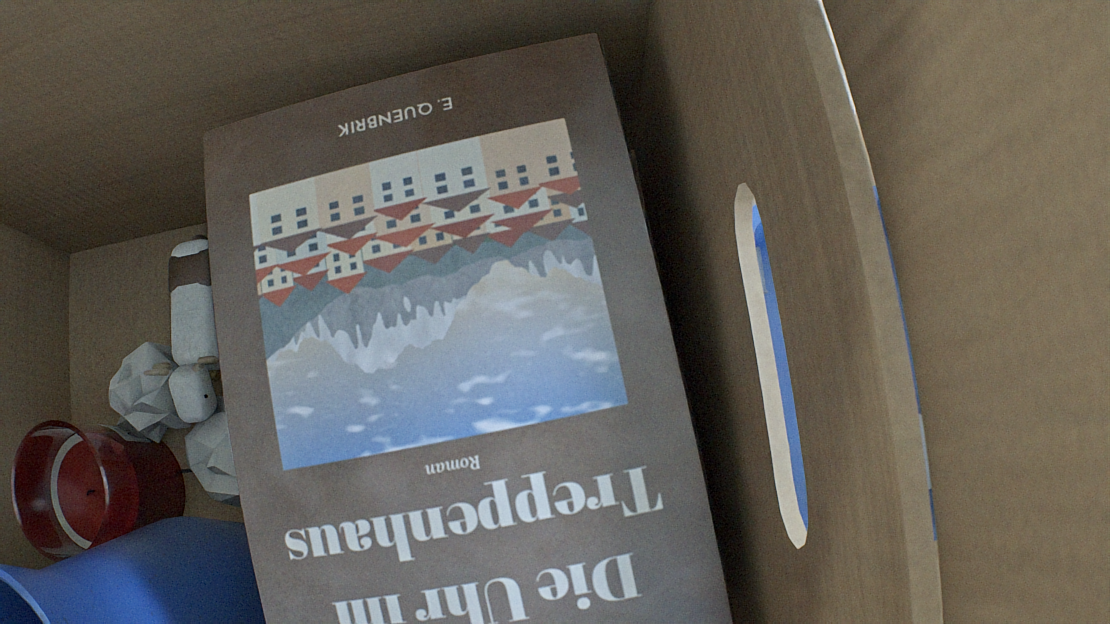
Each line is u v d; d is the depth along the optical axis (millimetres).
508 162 252
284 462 237
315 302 246
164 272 446
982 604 94
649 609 225
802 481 417
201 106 311
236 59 281
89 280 448
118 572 241
